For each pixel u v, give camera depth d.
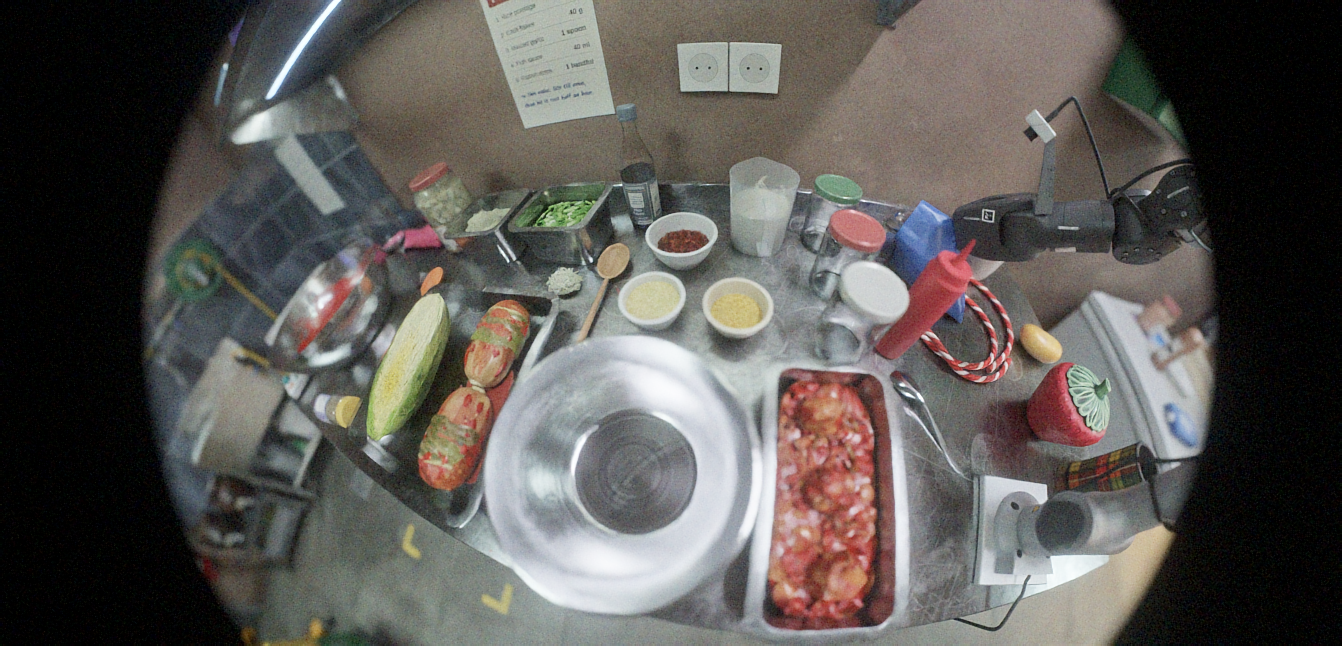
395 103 0.431
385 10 0.243
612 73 0.408
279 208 0.752
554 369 0.298
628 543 0.259
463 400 0.317
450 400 0.312
